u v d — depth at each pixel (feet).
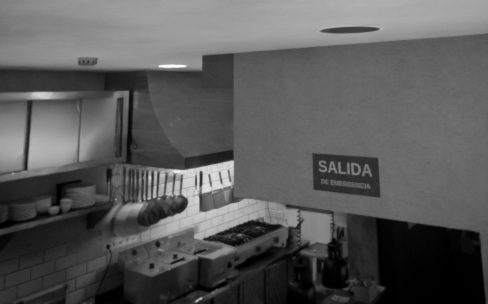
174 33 5.337
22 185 12.335
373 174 6.468
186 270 14.150
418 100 6.264
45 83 13.163
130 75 14.079
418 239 14.490
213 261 14.390
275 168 7.388
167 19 4.310
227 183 18.845
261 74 7.792
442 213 5.902
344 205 6.654
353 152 6.686
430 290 14.843
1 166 10.859
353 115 6.763
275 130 7.485
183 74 14.866
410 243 13.902
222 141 14.162
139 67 12.232
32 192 12.526
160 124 13.070
